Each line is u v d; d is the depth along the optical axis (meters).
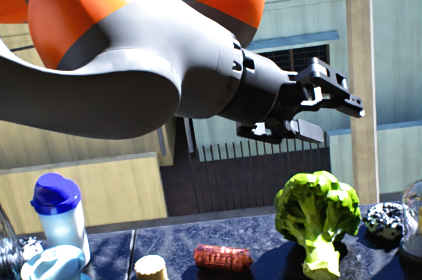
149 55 0.652
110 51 0.646
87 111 0.649
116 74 0.636
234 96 0.766
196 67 0.708
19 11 1.150
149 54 0.652
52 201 1.208
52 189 1.206
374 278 1.166
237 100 0.762
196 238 1.318
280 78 0.785
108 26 0.650
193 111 0.743
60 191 1.209
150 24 0.662
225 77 0.731
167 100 0.670
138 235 1.350
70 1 0.659
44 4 0.676
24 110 0.649
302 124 0.884
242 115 0.781
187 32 0.697
